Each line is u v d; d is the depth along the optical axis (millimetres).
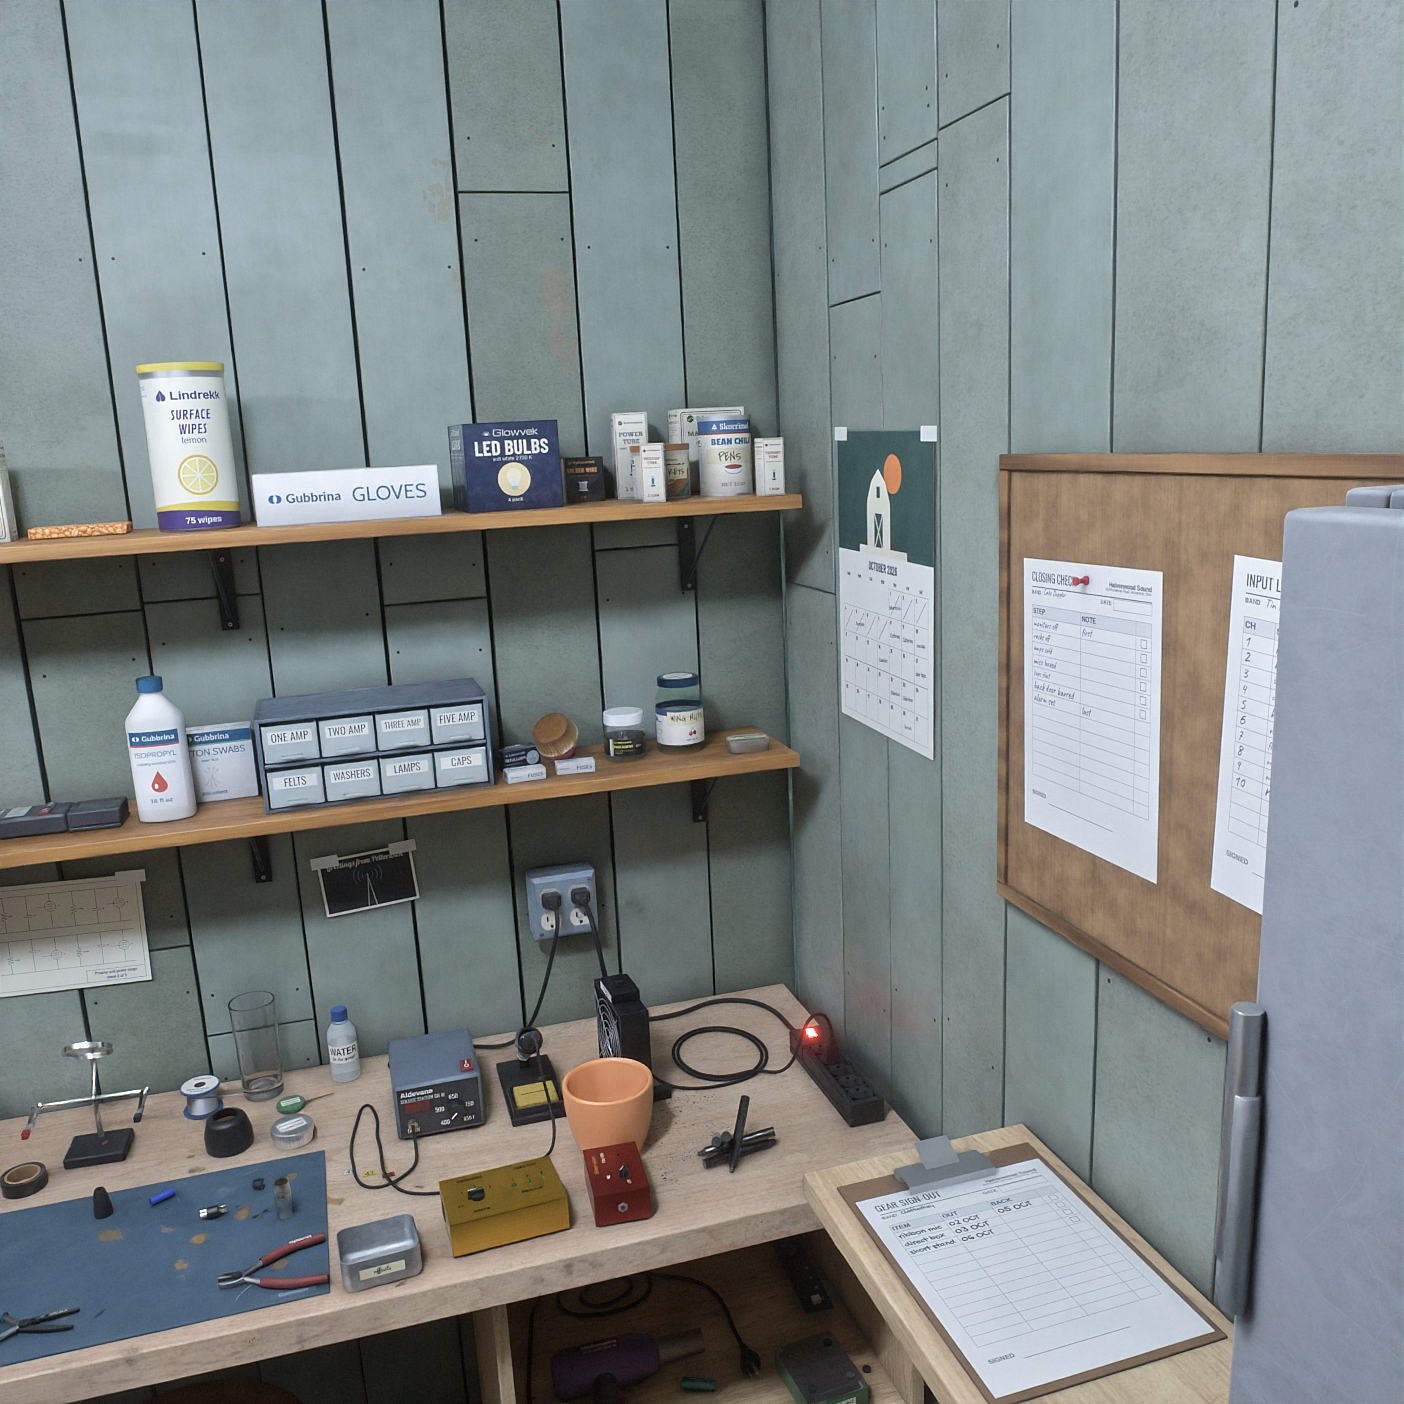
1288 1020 317
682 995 2015
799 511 1832
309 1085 1795
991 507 1295
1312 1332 319
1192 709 997
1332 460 821
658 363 1804
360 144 1628
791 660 1936
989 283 1250
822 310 1669
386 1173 1552
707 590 1894
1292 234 855
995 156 1212
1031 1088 1344
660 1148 1593
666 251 1775
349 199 1637
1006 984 1375
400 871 1832
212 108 1569
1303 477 855
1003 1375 992
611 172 1731
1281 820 312
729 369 1837
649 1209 1442
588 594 1840
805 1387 1670
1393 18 754
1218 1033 999
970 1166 1265
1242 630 929
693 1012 1970
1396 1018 282
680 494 1676
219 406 1495
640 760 1776
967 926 1449
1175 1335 1024
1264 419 902
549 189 1711
